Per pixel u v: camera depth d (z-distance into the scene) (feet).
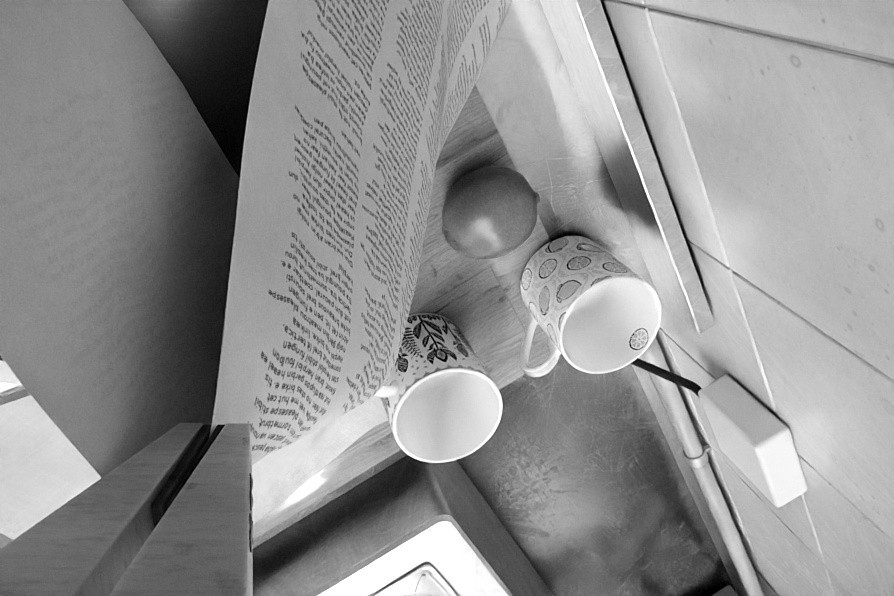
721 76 1.279
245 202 0.627
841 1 0.916
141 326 0.588
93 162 0.549
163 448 0.496
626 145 1.678
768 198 1.372
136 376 0.573
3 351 0.442
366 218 0.860
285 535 2.252
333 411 0.755
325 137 0.788
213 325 0.712
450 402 1.994
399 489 2.179
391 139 0.954
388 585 2.083
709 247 1.781
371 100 0.900
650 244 1.935
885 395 1.392
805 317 1.516
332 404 0.746
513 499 3.296
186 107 0.708
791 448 2.006
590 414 3.191
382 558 2.034
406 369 1.752
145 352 0.589
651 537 3.692
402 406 1.977
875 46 0.907
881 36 0.888
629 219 1.979
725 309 1.924
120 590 0.349
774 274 1.534
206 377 0.684
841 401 1.589
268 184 0.668
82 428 0.483
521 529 3.400
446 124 1.375
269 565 2.187
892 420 1.424
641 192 1.766
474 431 1.869
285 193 0.693
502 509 3.306
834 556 2.285
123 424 0.538
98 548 0.382
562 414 3.146
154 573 0.363
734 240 1.622
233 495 0.437
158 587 0.352
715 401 2.140
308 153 0.749
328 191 0.777
